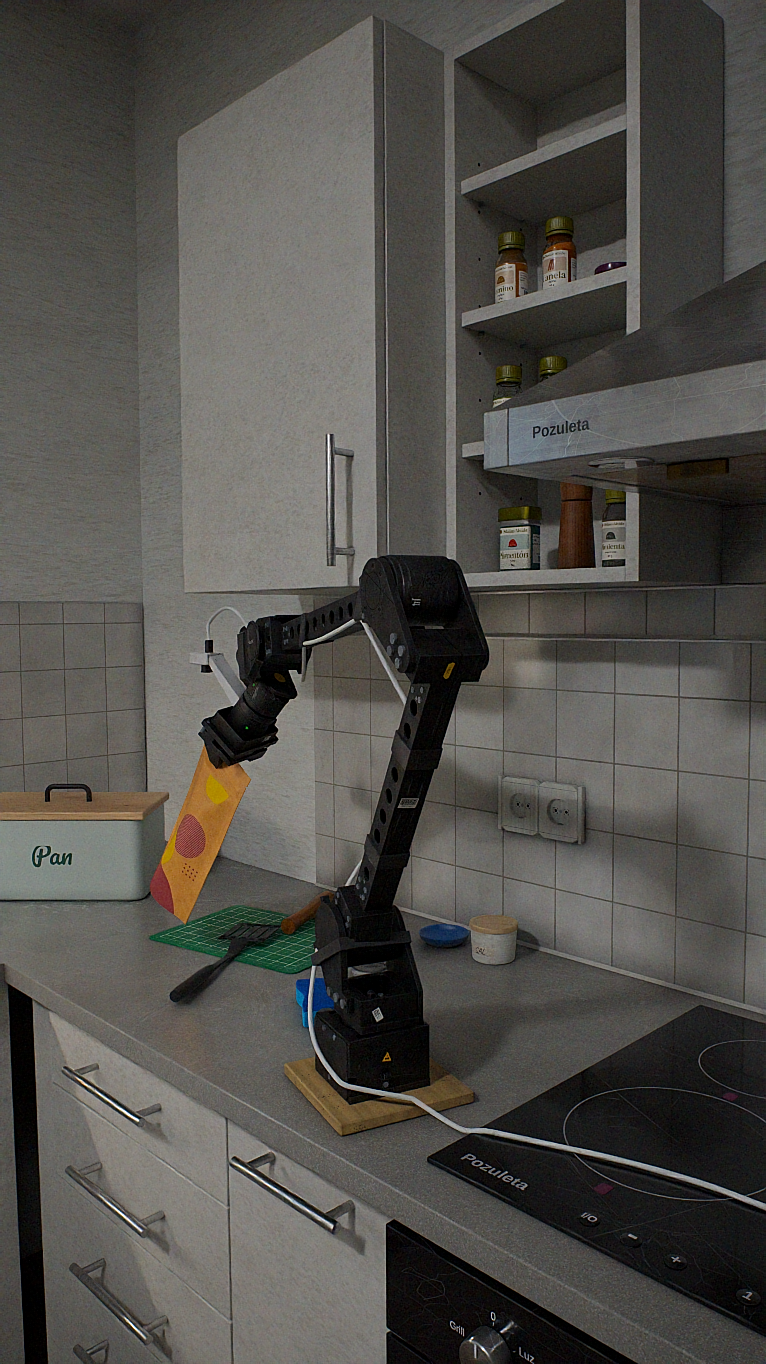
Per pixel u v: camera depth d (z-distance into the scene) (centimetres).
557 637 147.1
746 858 127.5
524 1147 94.2
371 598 94.2
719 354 80.2
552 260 126.8
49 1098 148.7
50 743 216.7
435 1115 98.7
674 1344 68.7
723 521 128.0
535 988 136.4
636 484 107.1
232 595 206.5
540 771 150.6
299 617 120.4
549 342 142.0
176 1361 125.6
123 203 224.0
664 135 115.6
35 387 211.7
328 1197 101.6
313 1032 105.6
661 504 118.0
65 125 213.5
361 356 127.8
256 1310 112.0
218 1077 110.5
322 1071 107.1
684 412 79.8
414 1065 104.7
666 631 134.2
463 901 163.1
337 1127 98.0
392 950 107.9
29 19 206.8
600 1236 80.3
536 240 144.6
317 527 135.7
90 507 221.8
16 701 211.0
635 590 137.3
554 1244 80.3
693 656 131.5
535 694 150.6
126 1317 126.2
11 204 206.2
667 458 88.3
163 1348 127.8
